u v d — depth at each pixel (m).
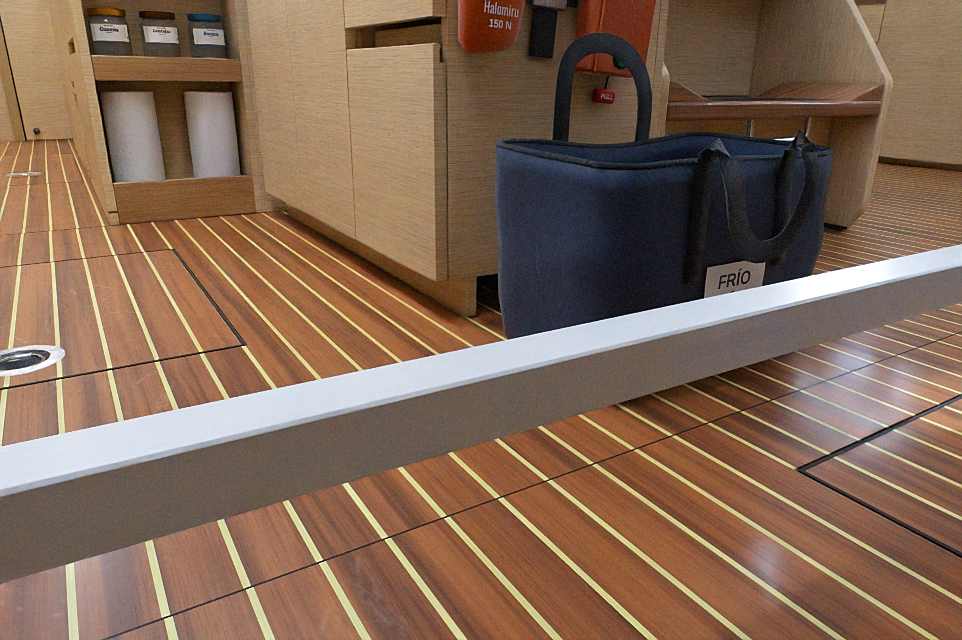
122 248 1.342
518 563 0.486
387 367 0.280
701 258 0.708
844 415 0.709
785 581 0.472
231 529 0.517
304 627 0.426
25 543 0.201
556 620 0.435
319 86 1.201
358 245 1.308
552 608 0.445
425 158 0.901
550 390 0.294
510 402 0.284
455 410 0.270
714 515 0.543
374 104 1.012
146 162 1.566
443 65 0.849
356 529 0.519
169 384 0.757
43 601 0.444
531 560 0.489
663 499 0.562
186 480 0.221
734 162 0.657
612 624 0.432
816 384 0.781
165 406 0.707
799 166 0.769
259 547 0.498
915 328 0.966
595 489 0.575
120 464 0.209
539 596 0.455
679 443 0.650
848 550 0.504
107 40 1.467
